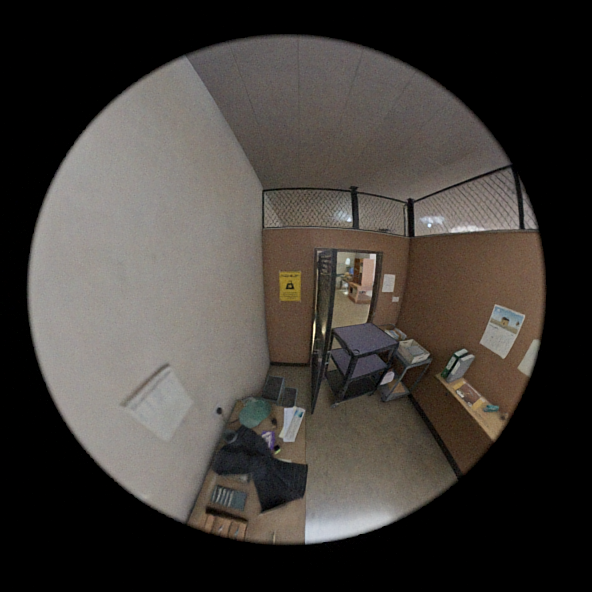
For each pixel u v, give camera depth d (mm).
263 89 259
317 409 1341
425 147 412
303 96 310
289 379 1895
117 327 186
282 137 677
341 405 1350
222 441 464
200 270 566
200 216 517
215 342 674
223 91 227
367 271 4975
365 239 1560
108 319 164
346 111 376
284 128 582
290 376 1958
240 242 1022
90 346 106
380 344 1175
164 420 236
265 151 840
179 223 400
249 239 1226
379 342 1210
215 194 598
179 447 232
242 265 1090
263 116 461
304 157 934
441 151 357
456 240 729
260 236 1608
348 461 635
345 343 1246
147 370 251
